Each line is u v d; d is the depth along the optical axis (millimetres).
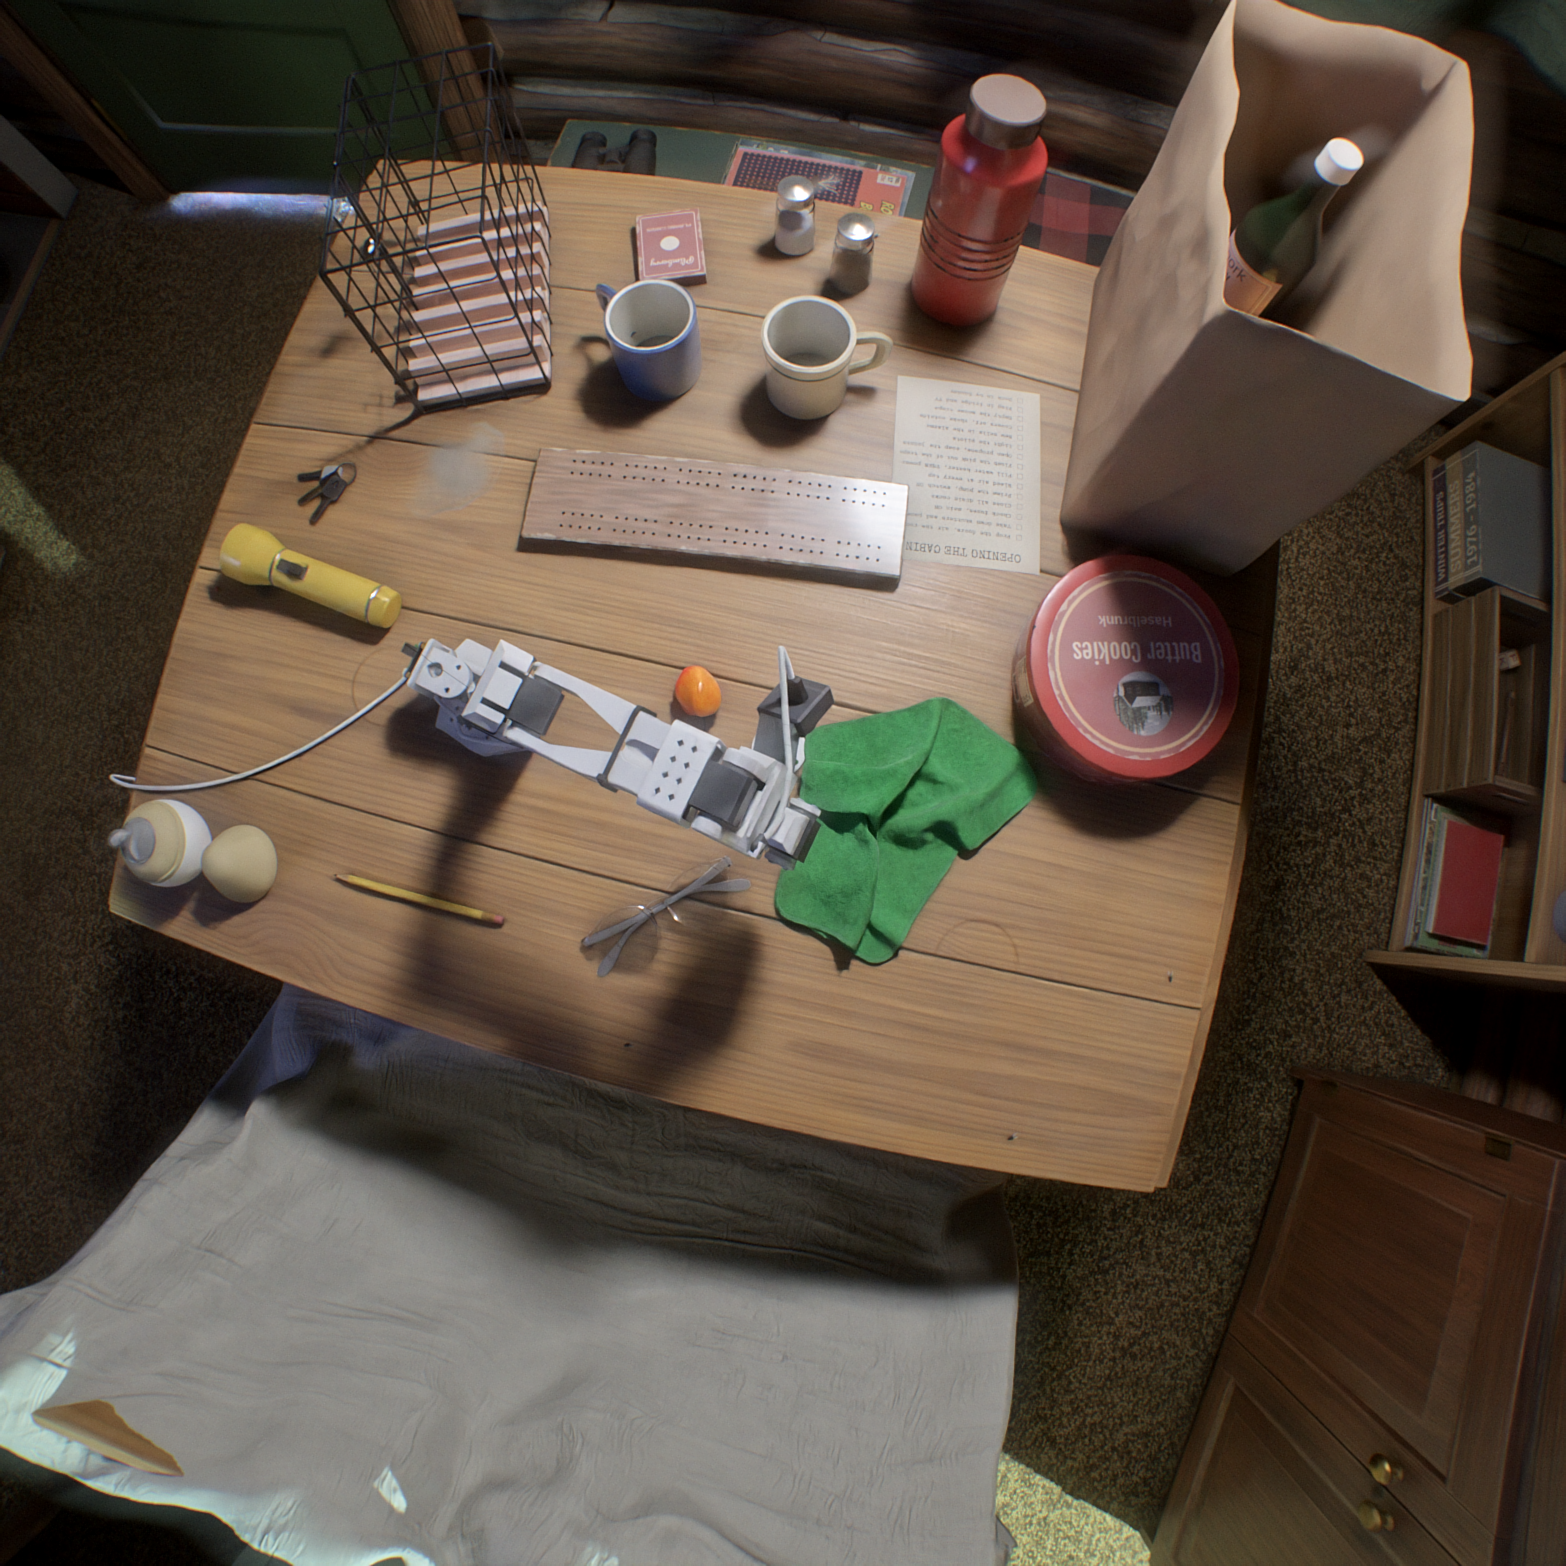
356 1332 775
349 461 820
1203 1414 1282
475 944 763
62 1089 1465
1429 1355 878
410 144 1505
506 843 774
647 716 536
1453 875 1366
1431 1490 818
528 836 774
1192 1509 1212
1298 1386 1082
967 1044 750
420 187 864
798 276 840
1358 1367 983
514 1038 753
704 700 750
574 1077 1031
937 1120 742
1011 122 563
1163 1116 739
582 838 774
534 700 548
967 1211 985
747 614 796
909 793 767
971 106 572
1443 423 1617
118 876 772
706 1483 717
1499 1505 748
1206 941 758
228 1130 945
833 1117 743
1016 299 836
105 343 1670
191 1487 558
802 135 1391
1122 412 645
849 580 800
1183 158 561
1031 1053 748
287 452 823
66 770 1546
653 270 822
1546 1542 711
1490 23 789
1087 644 719
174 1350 667
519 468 816
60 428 1644
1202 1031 778
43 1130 1454
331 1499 569
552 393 826
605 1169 1020
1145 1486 1358
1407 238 524
